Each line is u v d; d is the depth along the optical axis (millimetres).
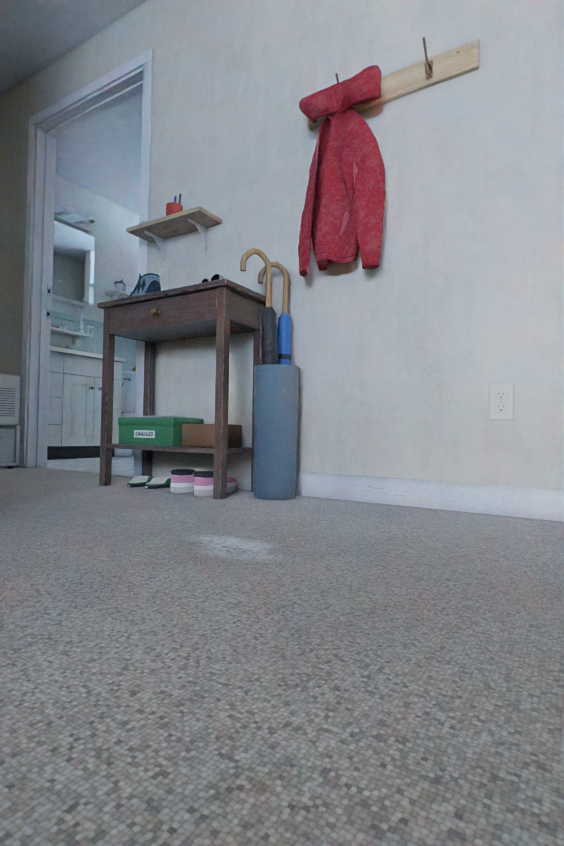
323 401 1801
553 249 1417
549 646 564
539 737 394
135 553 948
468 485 1518
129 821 303
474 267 1532
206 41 2166
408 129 1660
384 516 1410
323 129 1742
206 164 2144
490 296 1504
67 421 3569
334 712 424
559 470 1392
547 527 1286
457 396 1548
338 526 1250
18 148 2958
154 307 1896
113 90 2537
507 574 850
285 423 1707
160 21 2327
